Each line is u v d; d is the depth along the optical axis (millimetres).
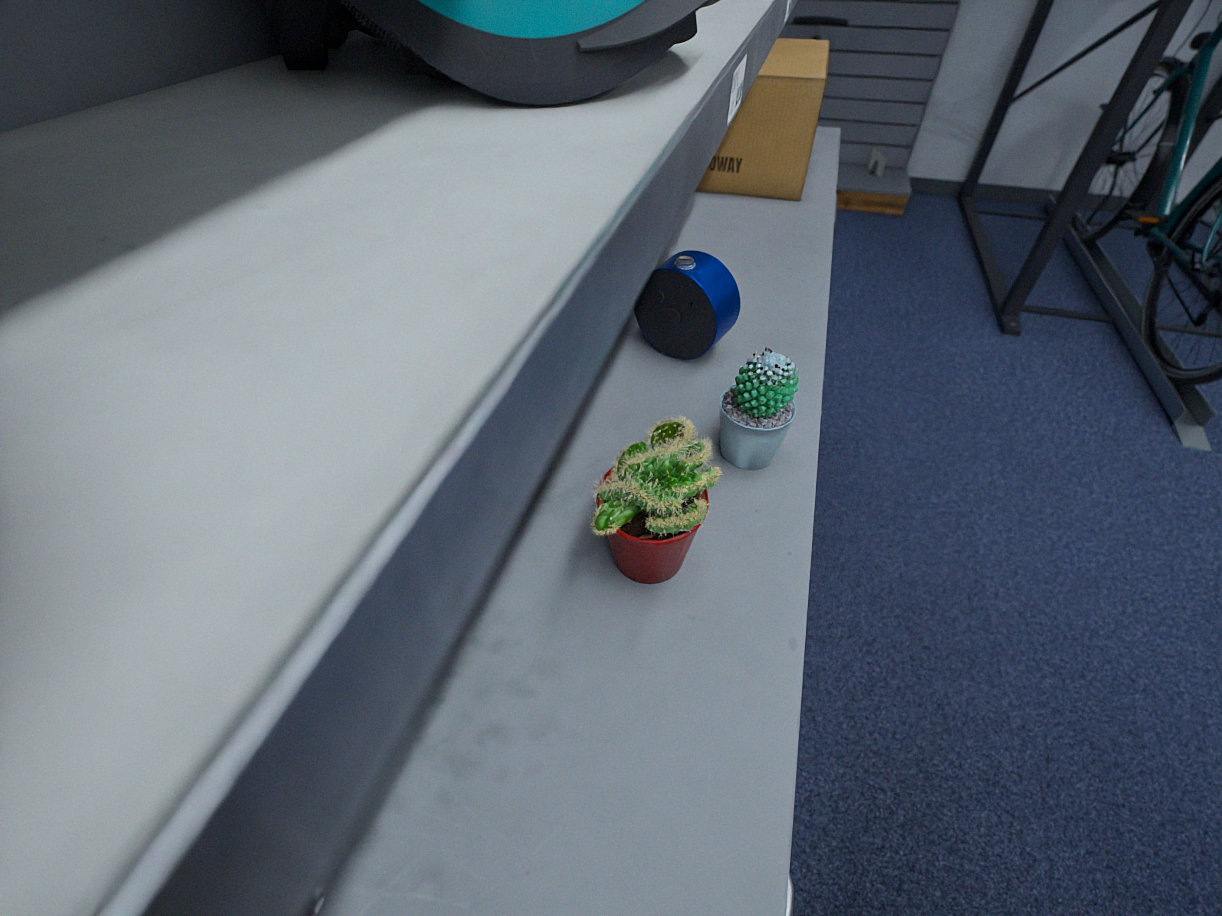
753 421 511
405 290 156
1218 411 1824
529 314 147
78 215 194
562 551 482
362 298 153
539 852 331
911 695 1186
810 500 520
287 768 69
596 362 165
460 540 102
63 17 278
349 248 175
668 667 409
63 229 186
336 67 359
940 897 948
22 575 91
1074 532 1484
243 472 107
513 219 190
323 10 305
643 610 442
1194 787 1062
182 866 57
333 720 76
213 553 94
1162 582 1376
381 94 310
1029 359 2032
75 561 93
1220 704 1169
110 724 75
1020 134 2855
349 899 316
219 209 197
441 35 266
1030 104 2766
